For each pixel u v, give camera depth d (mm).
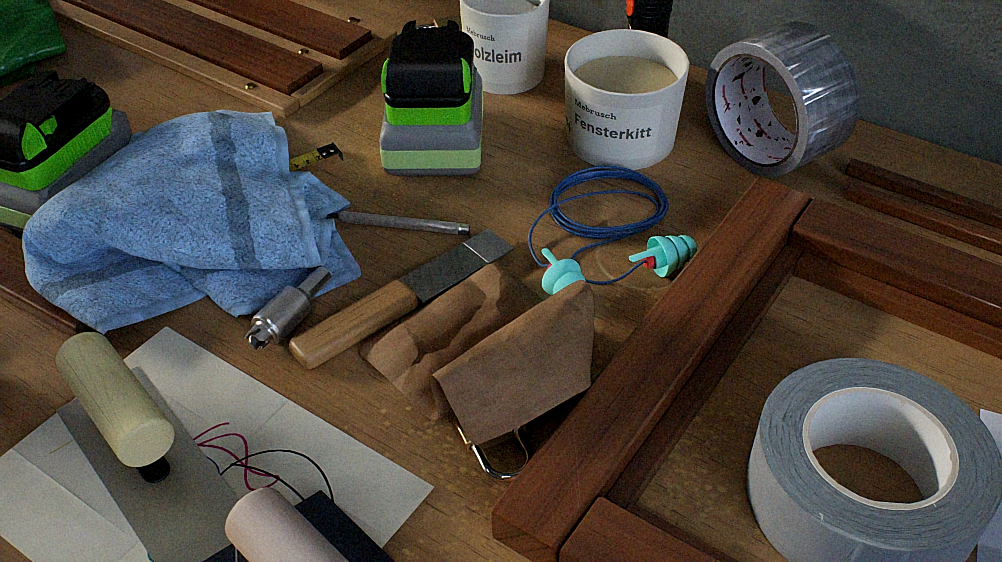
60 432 620
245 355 667
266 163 746
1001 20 755
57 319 675
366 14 997
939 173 795
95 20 974
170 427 564
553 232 752
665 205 769
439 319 666
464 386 570
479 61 871
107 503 582
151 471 595
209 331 684
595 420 584
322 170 813
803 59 725
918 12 789
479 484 589
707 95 806
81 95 738
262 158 745
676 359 618
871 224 706
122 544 562
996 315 650
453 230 746
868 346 662
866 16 816
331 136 847
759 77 818
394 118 758
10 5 980
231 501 580
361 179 803
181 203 689
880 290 681
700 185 789
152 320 692
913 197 770
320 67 899
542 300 690
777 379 643
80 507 580
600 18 976
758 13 872
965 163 803
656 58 823
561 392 580
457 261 717
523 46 854
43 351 673
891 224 751
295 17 959
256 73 888
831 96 729
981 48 777
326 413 630
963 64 792
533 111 868
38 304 684
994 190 778
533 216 766
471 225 759
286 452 606
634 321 683
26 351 673
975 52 781
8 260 716
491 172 806
